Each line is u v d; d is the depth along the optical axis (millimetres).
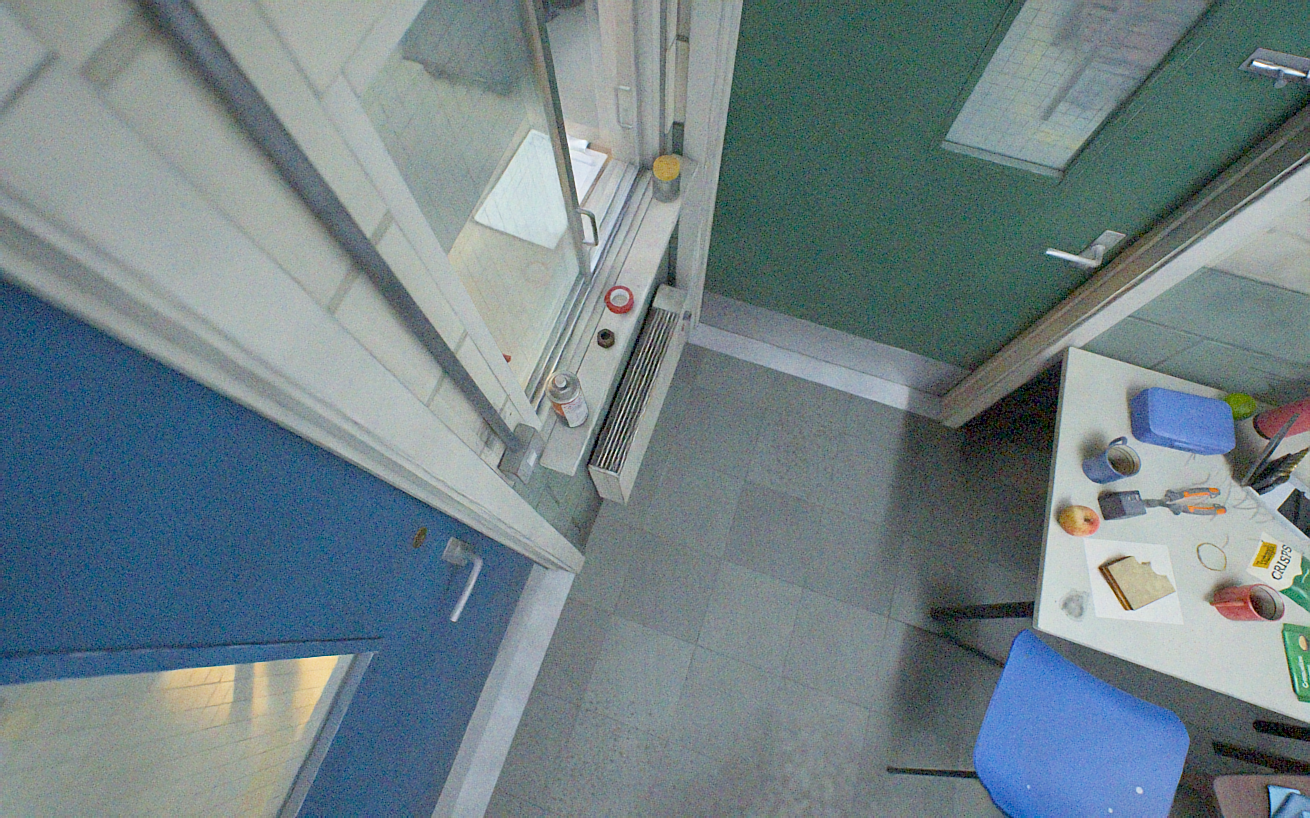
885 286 1881
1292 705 1347
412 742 1316
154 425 478
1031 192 1395
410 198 582
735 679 2028
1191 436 1493
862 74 1272
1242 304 1364
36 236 286
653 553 2174
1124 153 1236
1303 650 1376
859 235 1714
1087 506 1504
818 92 1345
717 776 1927
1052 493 1517
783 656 2054
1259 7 948
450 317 690
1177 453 1554
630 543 2186
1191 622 1408
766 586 2136
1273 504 1506
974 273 1698
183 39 297
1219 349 1513
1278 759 1756
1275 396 1600
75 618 465
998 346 1966
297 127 406
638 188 1464
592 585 2133
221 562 595
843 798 1907
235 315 386
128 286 329
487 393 864
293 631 751
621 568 2155
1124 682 2031
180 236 334
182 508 530
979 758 1535
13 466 390
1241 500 1512
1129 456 1476
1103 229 1420
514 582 1738
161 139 324
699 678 2029
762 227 1823
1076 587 1435
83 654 477
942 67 1201
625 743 1959
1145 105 1138
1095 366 1641
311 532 723
